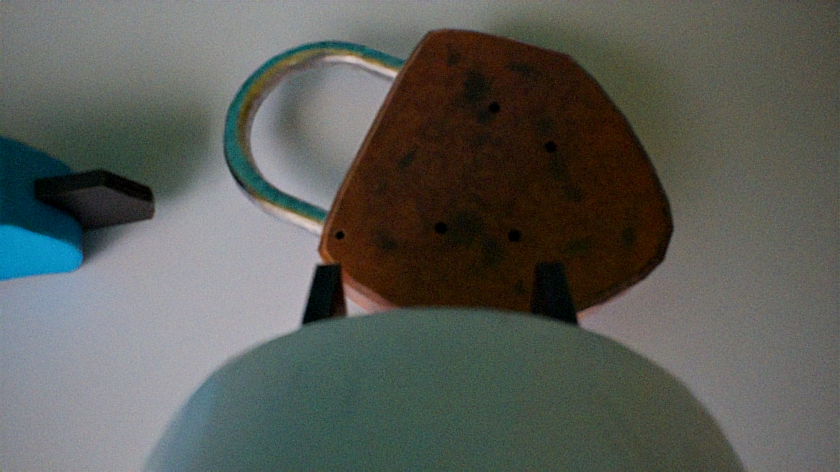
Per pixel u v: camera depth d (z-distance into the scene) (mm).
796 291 138
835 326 135
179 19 167
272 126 155
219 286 141
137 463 129
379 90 158
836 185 147
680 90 156
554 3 166
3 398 134
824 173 148
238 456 55
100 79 161
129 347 137
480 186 127
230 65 161
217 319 139
